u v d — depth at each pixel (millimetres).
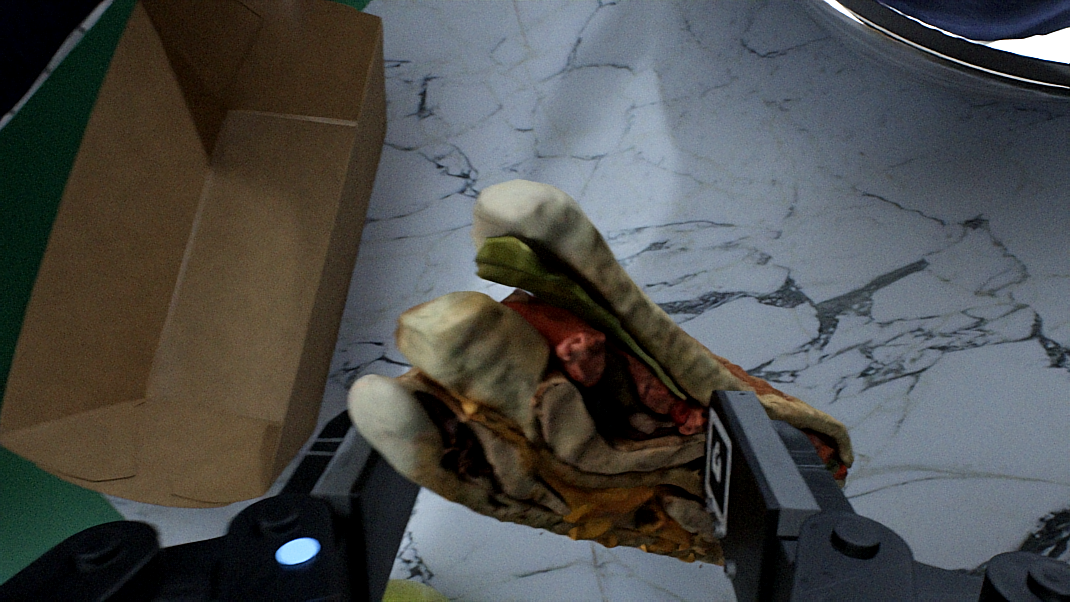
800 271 304
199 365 336
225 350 336
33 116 386
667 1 342
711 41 334
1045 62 200
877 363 291
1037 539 269
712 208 316
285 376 328
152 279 337
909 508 278
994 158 302
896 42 209
